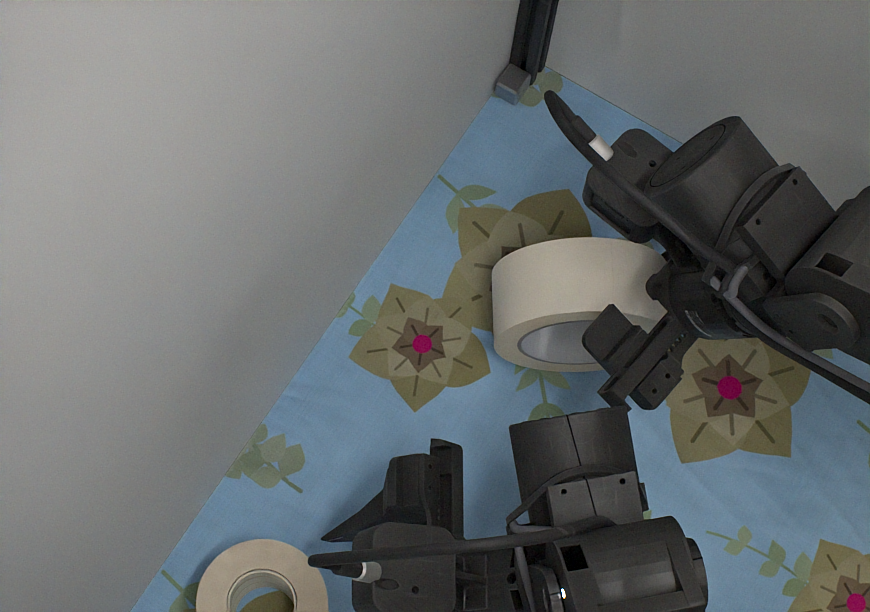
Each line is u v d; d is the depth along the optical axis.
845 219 0.779
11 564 0.756
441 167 1.140
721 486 1.068
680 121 1.132
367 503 0.949
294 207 0.866
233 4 0.633
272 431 1.067
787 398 1.091
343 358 1.087
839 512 1.065
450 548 0.743
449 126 1.096
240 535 1.042
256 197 0.796
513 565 0.865
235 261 0.823
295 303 0.980
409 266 1.113
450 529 0.925
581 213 1.132
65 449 0.739
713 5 0.997
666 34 1.052
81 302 0.659
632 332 0.936
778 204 0.808
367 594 0.820
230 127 0.708
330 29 0.758
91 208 0.616
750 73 1.036
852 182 1.073
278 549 0.989
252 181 0.777
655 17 1.043
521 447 0.849
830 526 1.061
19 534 0.744
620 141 0.896
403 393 1.080
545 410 1.081
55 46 0.515
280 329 0.981
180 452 0.926
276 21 0.687
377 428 1.071
